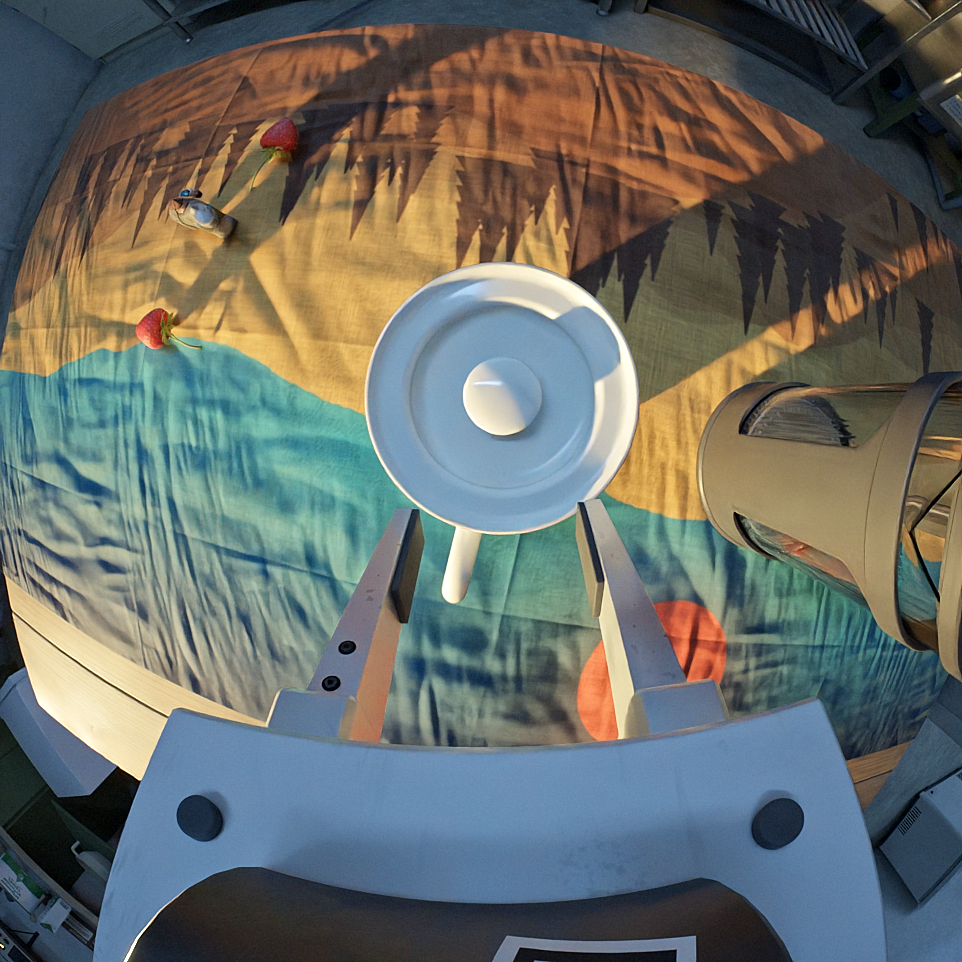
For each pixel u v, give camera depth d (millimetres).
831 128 822
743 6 726
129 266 250
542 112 230
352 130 235
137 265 250
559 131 232
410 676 286
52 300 254
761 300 244
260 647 288
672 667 71
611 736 290
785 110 831
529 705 287
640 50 833
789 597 272
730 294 244
